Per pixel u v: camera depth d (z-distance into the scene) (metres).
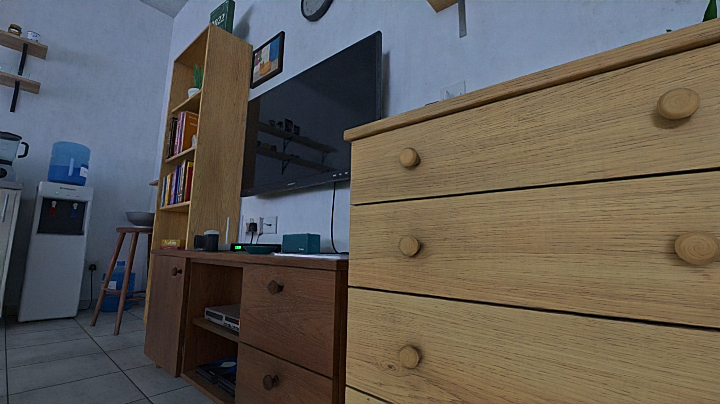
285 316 0.754
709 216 0.317
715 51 0.328
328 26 1.492
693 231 0.306
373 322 0.579
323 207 1.352
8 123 2.256
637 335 0.343
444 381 0.478
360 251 0.620
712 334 0.305
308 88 1.357
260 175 1.521
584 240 0.386
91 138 2.633
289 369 0.721
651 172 0.352
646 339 0.337
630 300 0.350
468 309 0.469
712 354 0.303
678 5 0.675
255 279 0.857
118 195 2.750
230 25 1.925
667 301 0.330
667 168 0.344
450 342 0.480
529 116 0.447
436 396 0.483
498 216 0.458
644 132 0.361
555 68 0.421
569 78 0.414
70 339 1.710
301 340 0.706
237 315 1.050
